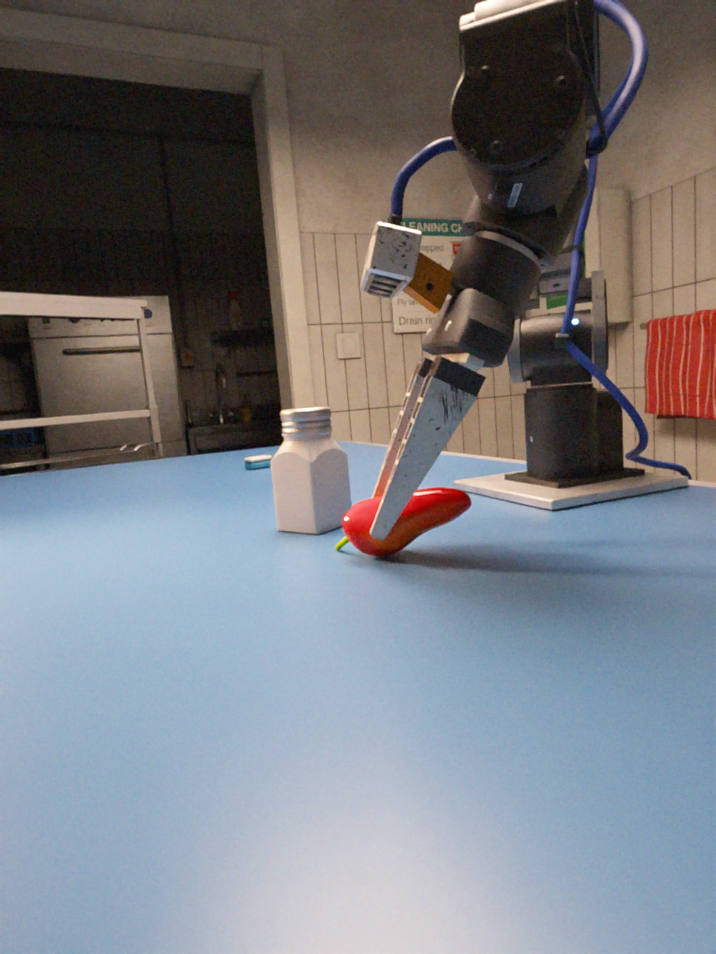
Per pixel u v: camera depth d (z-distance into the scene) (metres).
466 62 0.274
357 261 2.074
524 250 0.334
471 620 0.265
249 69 1.876
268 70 1.887
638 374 2.009
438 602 0.291
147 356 1.763
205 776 0.169
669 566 0.316
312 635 0.263
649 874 0.124
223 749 0.182
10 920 0.126
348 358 2.093
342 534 0.449
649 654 0.220
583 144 0.286
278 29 1.900
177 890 0.130
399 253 0.307
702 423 1.815
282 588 0.332
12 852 0.145
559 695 0.197
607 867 0.127
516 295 0.337
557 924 0.114
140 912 0.125
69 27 1.669
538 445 0.539
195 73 1.870
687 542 0.356
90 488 0.863
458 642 0.243
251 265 4.141
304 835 0.143
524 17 0.264
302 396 2.029
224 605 0.312
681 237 1.801
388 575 0.340
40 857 0.143
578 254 0.520
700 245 1.748
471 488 0.572
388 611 0.284
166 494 0.738
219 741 0.186
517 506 0.498
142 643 0.270
